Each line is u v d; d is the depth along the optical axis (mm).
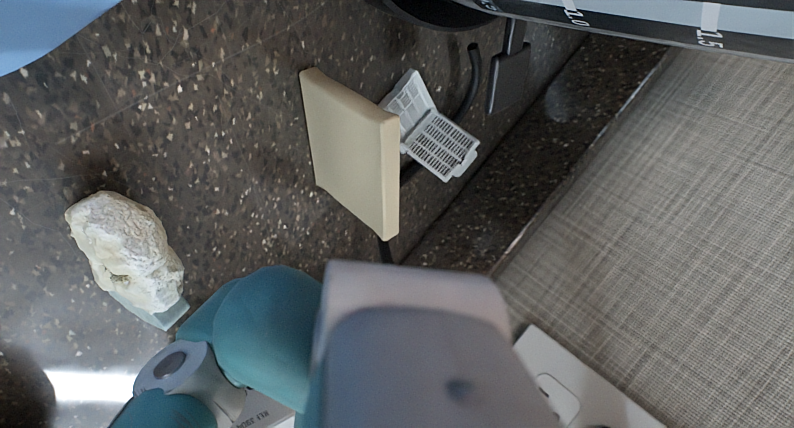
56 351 166
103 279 148
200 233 182
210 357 88
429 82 228
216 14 140
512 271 295
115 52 128
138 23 128
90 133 134
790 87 268
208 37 143
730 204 258
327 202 225
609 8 109
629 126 299
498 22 240
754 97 274
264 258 215
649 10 102
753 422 219
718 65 290
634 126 298
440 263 297
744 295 239
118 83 132
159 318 151
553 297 278
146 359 199
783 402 217
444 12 182
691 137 280
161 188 159
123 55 129
